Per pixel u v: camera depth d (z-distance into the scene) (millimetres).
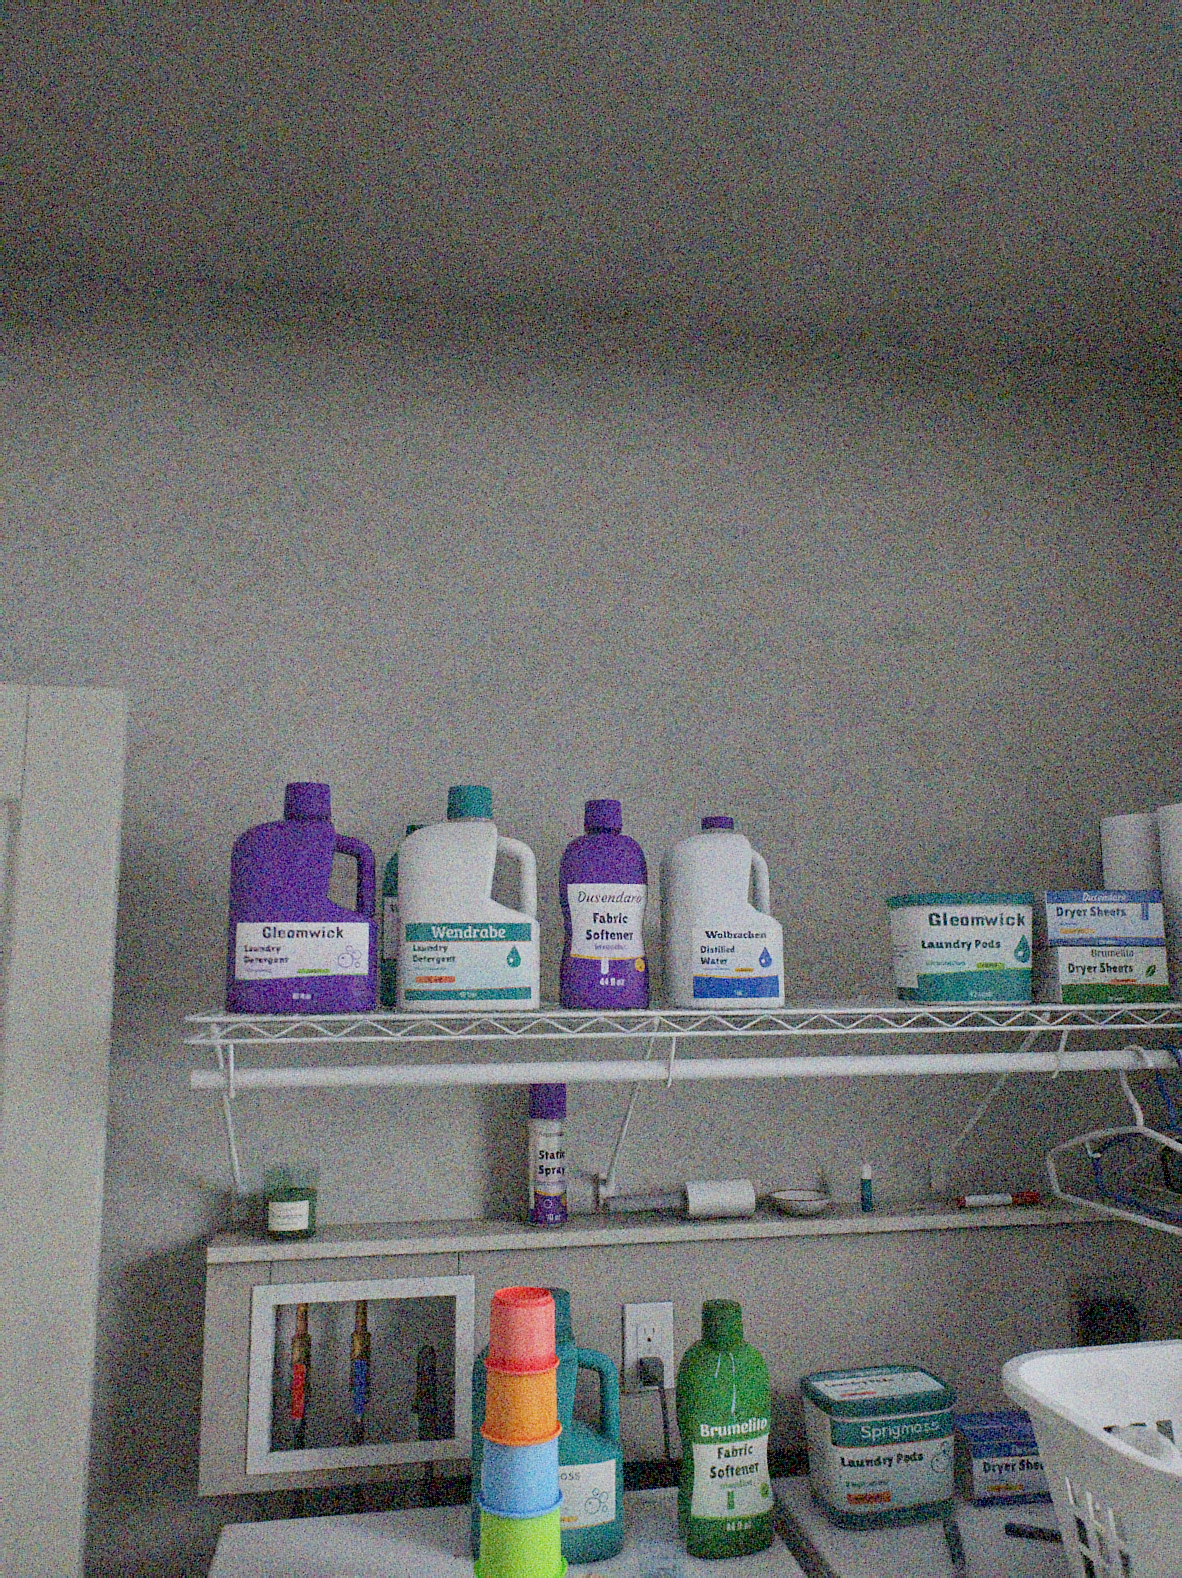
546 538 1861
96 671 1714
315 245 1727
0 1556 1343
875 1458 1446
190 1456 1587
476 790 1513
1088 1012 1893
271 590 1775
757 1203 1767
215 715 1734
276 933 1420
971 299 1878
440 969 1451
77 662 1711
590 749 1824
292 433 1815
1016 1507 1494
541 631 1838
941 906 1569
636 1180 1741
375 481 1827
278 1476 1510
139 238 1708
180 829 1702
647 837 1819
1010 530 2006
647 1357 1600
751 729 1874
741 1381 1404
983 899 1573
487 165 1555
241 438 1801
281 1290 1540
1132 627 2019
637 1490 1549
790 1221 1660
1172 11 1308
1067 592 2007
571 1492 1367
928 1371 1563
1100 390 2077
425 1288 1571
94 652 1717
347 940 1440
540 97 1433
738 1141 1775
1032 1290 1716
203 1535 1576
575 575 1861
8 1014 1427
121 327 1794
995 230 1700
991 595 1982
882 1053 1834
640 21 1318
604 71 1392
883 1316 1673
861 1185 1730
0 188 1596
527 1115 1728
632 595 1872
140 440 1774
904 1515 1447
